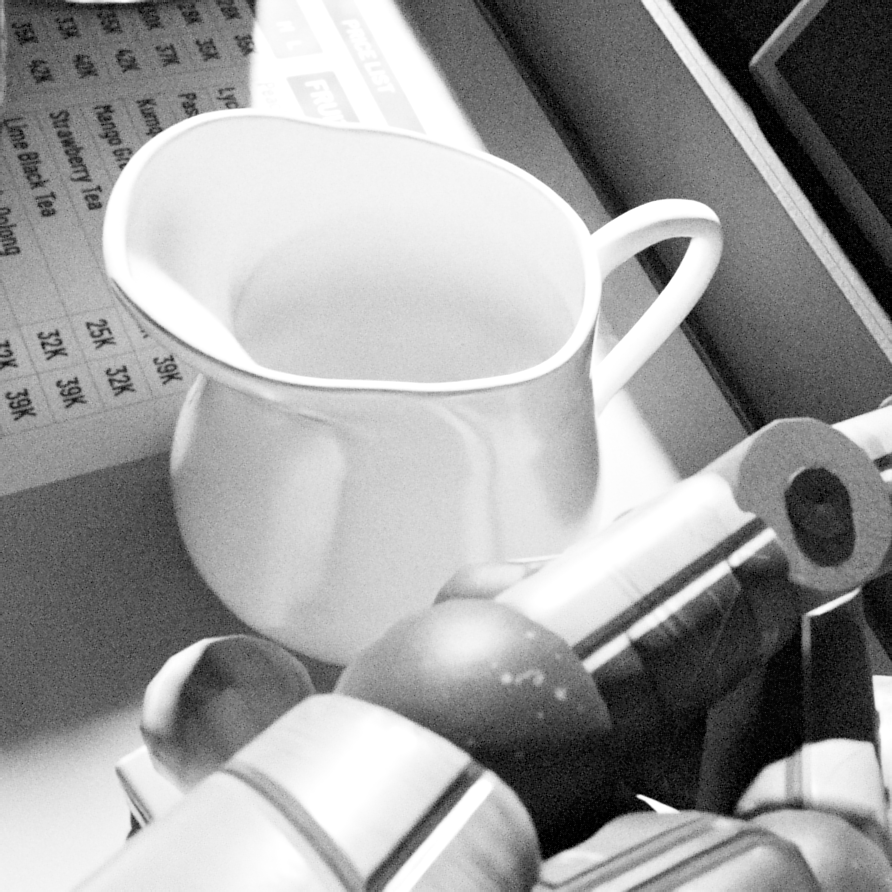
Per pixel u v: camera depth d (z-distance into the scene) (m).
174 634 0.271
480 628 0.098
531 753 0.095
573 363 0.226
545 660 0.098
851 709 0.121
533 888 0.091
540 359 0.296
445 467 0.221
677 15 0.340
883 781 0.118
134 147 0.327
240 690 0.205
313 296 0.275
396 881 0.083
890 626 0.322
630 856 0.095
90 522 0.278
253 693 0.206
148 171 0.200
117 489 0.283
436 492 0.226
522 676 0.097
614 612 0.104
